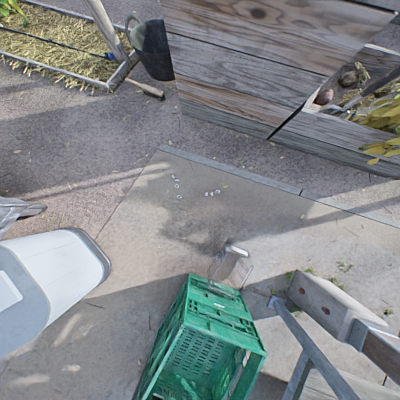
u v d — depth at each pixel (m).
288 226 0.746
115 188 0.776
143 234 0.738
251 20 0.346
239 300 0.611
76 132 0.829
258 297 0.691
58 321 0.672
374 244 0.732
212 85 0.571
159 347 0.511
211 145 0.818
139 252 0.723
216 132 0.831
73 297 0.499
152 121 0.841
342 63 0.368
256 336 0.459
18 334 0.403
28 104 0.859
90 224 0.743
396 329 0.670
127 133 0.828
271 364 0.646
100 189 0.774
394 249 0.728
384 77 0.414
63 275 0.502
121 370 0.641
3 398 0.623
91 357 0.648
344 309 0.480
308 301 0.588
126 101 0.863
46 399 0.623
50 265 0.495
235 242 0.733
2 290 0.413
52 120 0.841
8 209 0.583
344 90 0.664
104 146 0.815
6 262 0.434
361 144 0.612
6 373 0.638
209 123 0.840
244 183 0.783
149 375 0.454
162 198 0.769
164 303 0.686
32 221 0.745
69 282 0.500
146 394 0.386
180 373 0.510
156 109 0.855
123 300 0.688
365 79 0.614
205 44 0.433
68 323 0.671
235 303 0.589
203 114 0.779
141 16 0.970
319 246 0.731
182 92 0.667
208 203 0.764
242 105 0.621
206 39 0.419
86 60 0.834
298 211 0.759
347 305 0.496
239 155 0.809
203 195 0.771
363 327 0.432
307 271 0.706
